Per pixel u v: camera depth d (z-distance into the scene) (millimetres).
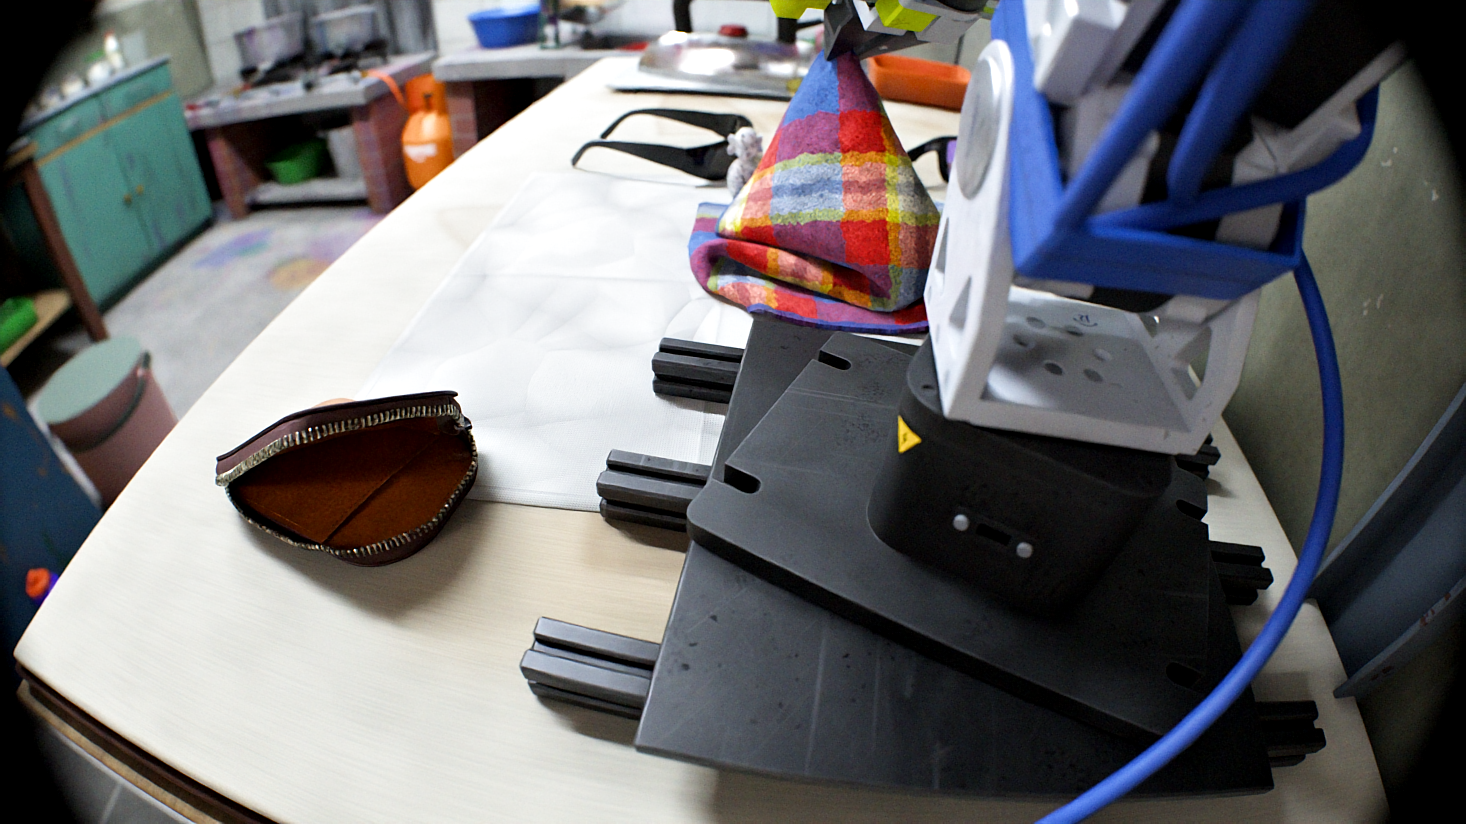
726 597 191
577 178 501
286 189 2326
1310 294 120
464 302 354
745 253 365
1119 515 145
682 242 418
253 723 164
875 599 182
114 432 977
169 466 243
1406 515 176
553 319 343
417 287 368
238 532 221
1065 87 104
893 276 337
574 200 466
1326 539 108
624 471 240
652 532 242
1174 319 143
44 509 751
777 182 358
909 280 339
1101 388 156
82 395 932
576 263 391
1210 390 137
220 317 1735
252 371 301
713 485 213
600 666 178
